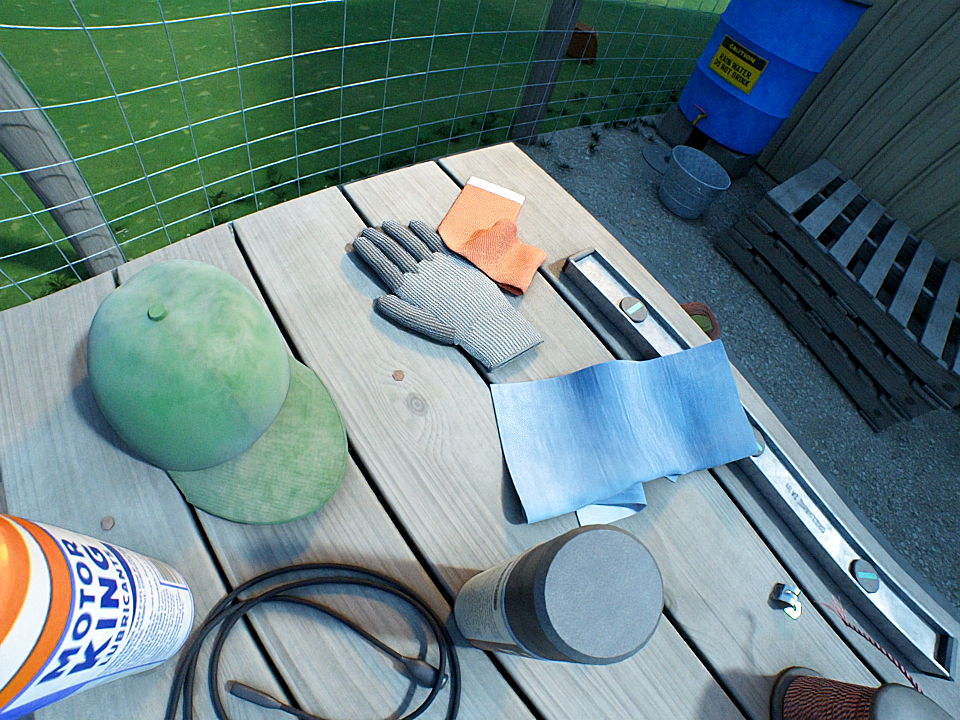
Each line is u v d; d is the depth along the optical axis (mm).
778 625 369
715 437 448
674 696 322
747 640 357
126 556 228
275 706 265
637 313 523
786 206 1606
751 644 356
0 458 311
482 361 460
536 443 427
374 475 385
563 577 179
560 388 456
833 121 2093
